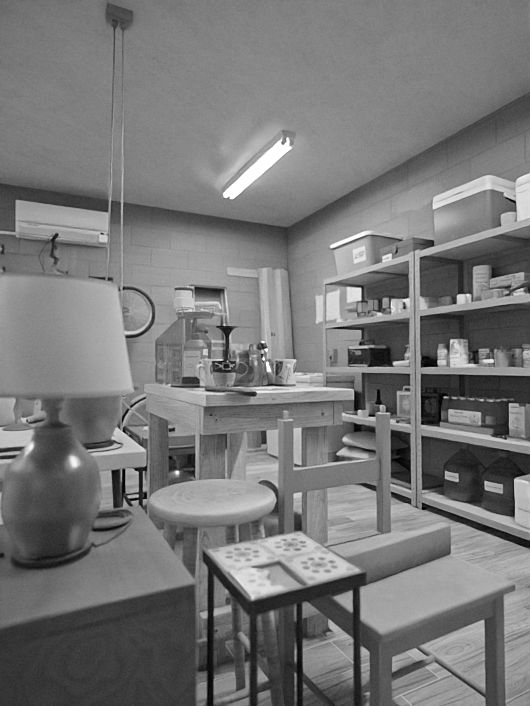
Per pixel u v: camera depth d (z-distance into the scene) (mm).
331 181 4199
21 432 1408
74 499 740
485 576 1077
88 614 615
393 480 3326
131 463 1089
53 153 3632
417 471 3008
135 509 1031
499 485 2601
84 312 723
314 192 4465
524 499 2393
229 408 1430
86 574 710
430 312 2924
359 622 849
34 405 1819
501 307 2798
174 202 4728
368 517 2832
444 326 3404
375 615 910
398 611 925
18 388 664
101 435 1128
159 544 828
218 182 4215
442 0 2119
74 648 606
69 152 3616
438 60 2536
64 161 3775
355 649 848
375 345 3839
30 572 717
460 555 2263
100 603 624
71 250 4480
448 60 2536
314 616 1596
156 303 4844
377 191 4097
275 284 5398
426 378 3559
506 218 2583
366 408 3809
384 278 3899
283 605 771
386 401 3967
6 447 1094
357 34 2335
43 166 3868
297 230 5371
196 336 1834
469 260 3200
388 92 2832
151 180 4166
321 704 1270
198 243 5070
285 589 785
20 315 683
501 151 2994
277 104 2959
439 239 2964
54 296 699
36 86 2762
